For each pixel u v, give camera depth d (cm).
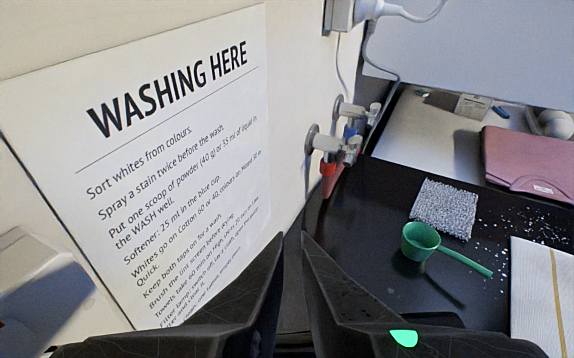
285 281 44.2
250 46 25.3
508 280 44.8
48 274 11.9
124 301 20.7
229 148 27.0
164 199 21.3
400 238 50.8
